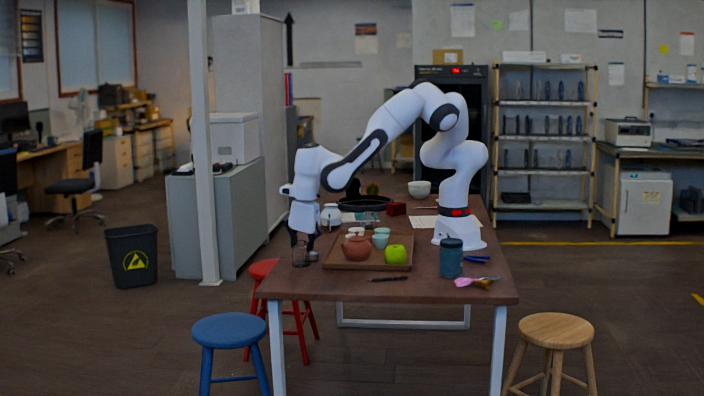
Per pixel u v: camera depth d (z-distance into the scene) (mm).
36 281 4159
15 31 5860
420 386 2726
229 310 3668
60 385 2708
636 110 5284
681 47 5133
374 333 3314
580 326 2230
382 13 8305
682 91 5212
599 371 2751
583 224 5419
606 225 5256
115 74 8290
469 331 3294
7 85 5916
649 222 4852
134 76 8825
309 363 2981
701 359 2759
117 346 3154
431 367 2903
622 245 4733
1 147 5600
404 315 3548
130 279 4023
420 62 5508
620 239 4902
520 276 4131
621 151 4735
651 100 5273
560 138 5150
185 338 3271
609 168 5177
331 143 8775
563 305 3585
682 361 2762
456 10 5370
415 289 1877
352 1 8339
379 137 1950
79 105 6837
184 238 4178
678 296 3596
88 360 2981
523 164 5560
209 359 2235
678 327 3151
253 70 4812
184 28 8731
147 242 4022
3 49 5676
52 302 3765
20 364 2896
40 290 3979
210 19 8654
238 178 4247
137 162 7956
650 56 5197
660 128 5310
